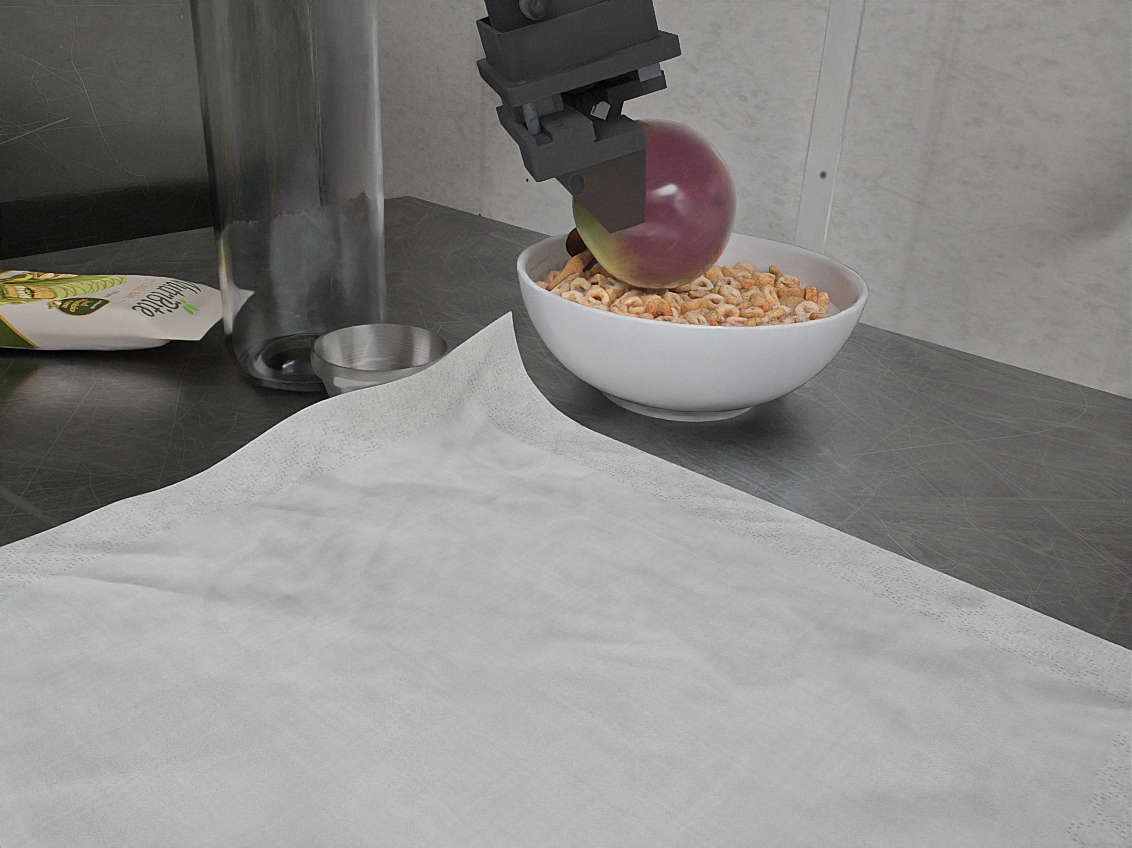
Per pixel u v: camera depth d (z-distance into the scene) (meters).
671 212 0.421
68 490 0.375
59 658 0.281
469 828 0.234
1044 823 0.248
